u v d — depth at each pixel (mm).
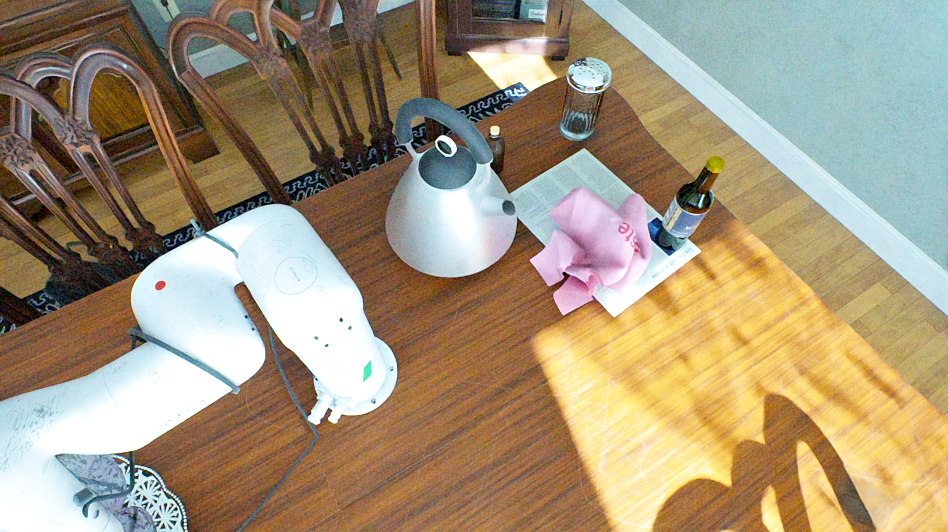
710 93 2095
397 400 768
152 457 731
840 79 1640
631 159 993
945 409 1520
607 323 826
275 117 2138
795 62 1743
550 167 985
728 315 830
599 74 900
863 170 1709
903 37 1438
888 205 1689
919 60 1430
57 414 435
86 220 1000
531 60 2295
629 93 2187
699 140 2052
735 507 692
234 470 722
